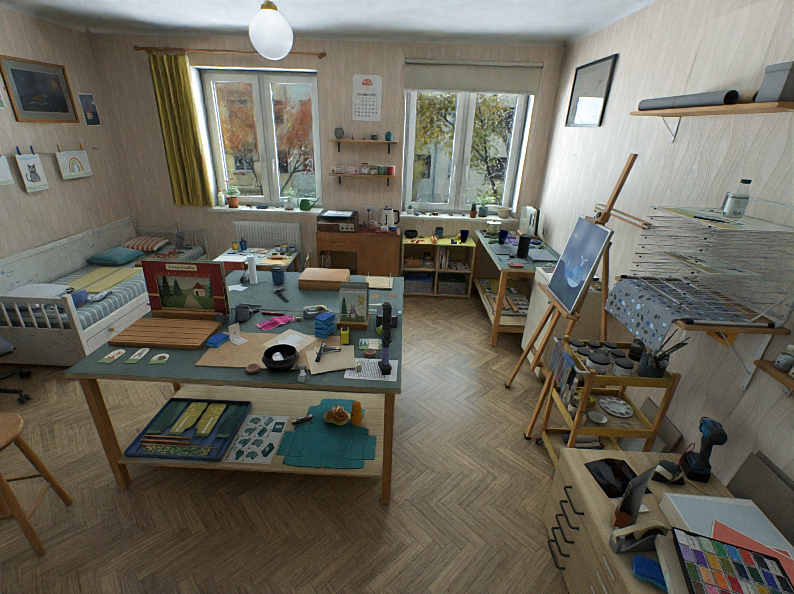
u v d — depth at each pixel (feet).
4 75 9.887
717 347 5.870
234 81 13.393
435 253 14.638
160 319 6.952
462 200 14.754
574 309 7.094
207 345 6.289
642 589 3.910
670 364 6.862
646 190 7.756
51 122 11.253
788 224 4.871
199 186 13.715
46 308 9.742
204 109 13.759
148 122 13.495
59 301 8.890
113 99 13.237
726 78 5.920
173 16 10.694
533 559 5.789
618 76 8.978
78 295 9.768
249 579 5.413
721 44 6.044
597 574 4.514
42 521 6.092
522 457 7.591
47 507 6.312
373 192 14.185
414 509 6.485
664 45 7.399
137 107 13.312
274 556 5.711
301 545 5.872
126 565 5.532
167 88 12.630
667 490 5.011
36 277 10.902
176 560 5.616
